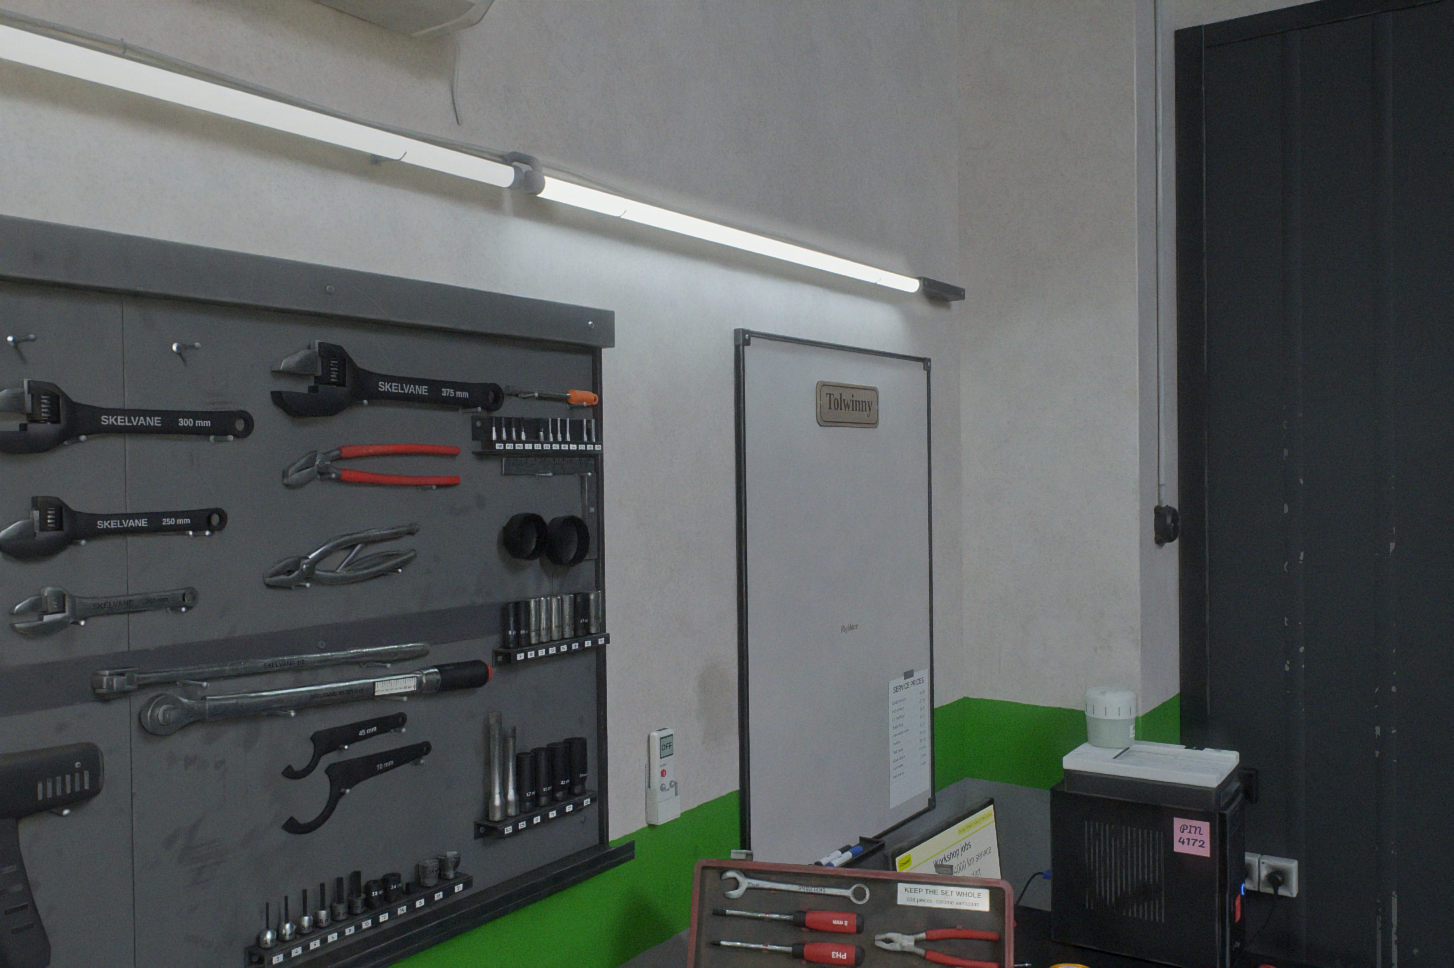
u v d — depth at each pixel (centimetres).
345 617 152.4
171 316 133.4
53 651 122.8
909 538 287.4
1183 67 316.7
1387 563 292.7
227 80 140.8
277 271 141.0
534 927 183.6
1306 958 304.8
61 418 121.6
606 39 198.2
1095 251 295.0
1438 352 286.1
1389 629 292.7
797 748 244.6
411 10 154.8
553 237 187.6
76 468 124.8
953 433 312.1
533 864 180.3
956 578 313.4
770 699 236.3
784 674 240.6
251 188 144.1
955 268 313.5
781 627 239.7
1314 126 300.4
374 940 153.8
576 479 188.5
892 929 175.1
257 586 142.1
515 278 180.7
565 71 190.0
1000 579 310.4
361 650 152.1
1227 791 261.6
